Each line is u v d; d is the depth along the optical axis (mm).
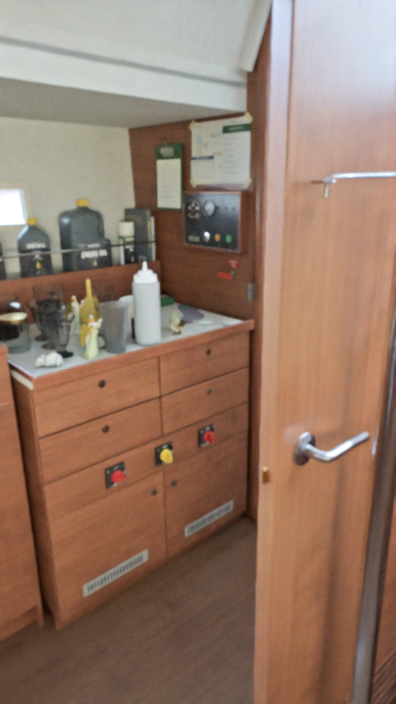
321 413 711
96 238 1981
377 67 607
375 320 748
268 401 646
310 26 519
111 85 1336
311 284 624
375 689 1098
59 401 1384
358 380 757
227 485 1962
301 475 714
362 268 692
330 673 939
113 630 1609
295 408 665
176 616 1655
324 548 812
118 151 2167
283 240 571
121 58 1337
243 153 1713
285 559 739
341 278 664
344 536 849
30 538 1521
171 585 1779
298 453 687
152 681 1448
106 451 1531
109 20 1275
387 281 744
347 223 644
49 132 1966
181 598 1724
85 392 1432
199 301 2068
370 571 660
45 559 1550
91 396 1448
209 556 1911
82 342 1461
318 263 623
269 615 747
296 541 748
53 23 1201
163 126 1998
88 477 1510
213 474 1890
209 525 1946
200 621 1635
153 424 1632
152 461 1668
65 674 1473
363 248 681
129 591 1756
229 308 1939
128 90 1371
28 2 1145
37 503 1491
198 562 1882
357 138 615
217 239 1840
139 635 1590
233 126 1721
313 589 819
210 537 2011
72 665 1499
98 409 1475
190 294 2102
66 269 1998
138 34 1341
